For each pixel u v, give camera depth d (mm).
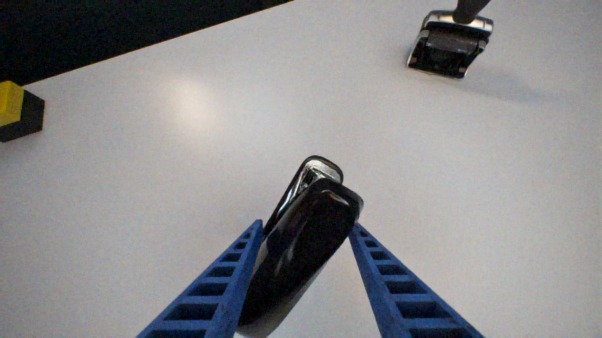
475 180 316
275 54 424
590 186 302
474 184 314
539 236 286
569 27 393
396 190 320
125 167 366
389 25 426
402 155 337
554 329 253
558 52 377
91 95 424
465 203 307
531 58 377
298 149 353
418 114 358
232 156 358
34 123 394
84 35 494
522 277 272
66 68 540
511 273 275
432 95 368
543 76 364
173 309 79
